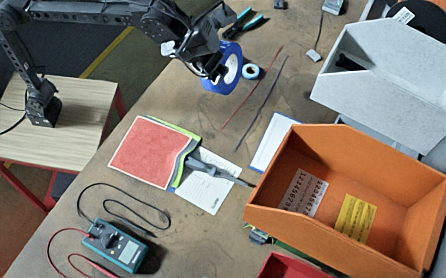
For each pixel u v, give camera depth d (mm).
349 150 548
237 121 1231
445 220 460
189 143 1172
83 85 1382
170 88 1278
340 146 552
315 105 1282
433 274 414
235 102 1267
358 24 676
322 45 1422
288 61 1369
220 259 1015
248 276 996
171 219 1061
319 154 597
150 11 734
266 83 1313
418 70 679
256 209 502
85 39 2535
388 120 619
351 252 456
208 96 1272
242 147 1187
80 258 985
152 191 1098
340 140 541
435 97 698
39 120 1247
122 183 1103
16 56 982
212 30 772
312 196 583
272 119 1238
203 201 1092
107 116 1325
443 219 446
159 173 1117
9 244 1824
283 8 1508
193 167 1117
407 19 748
